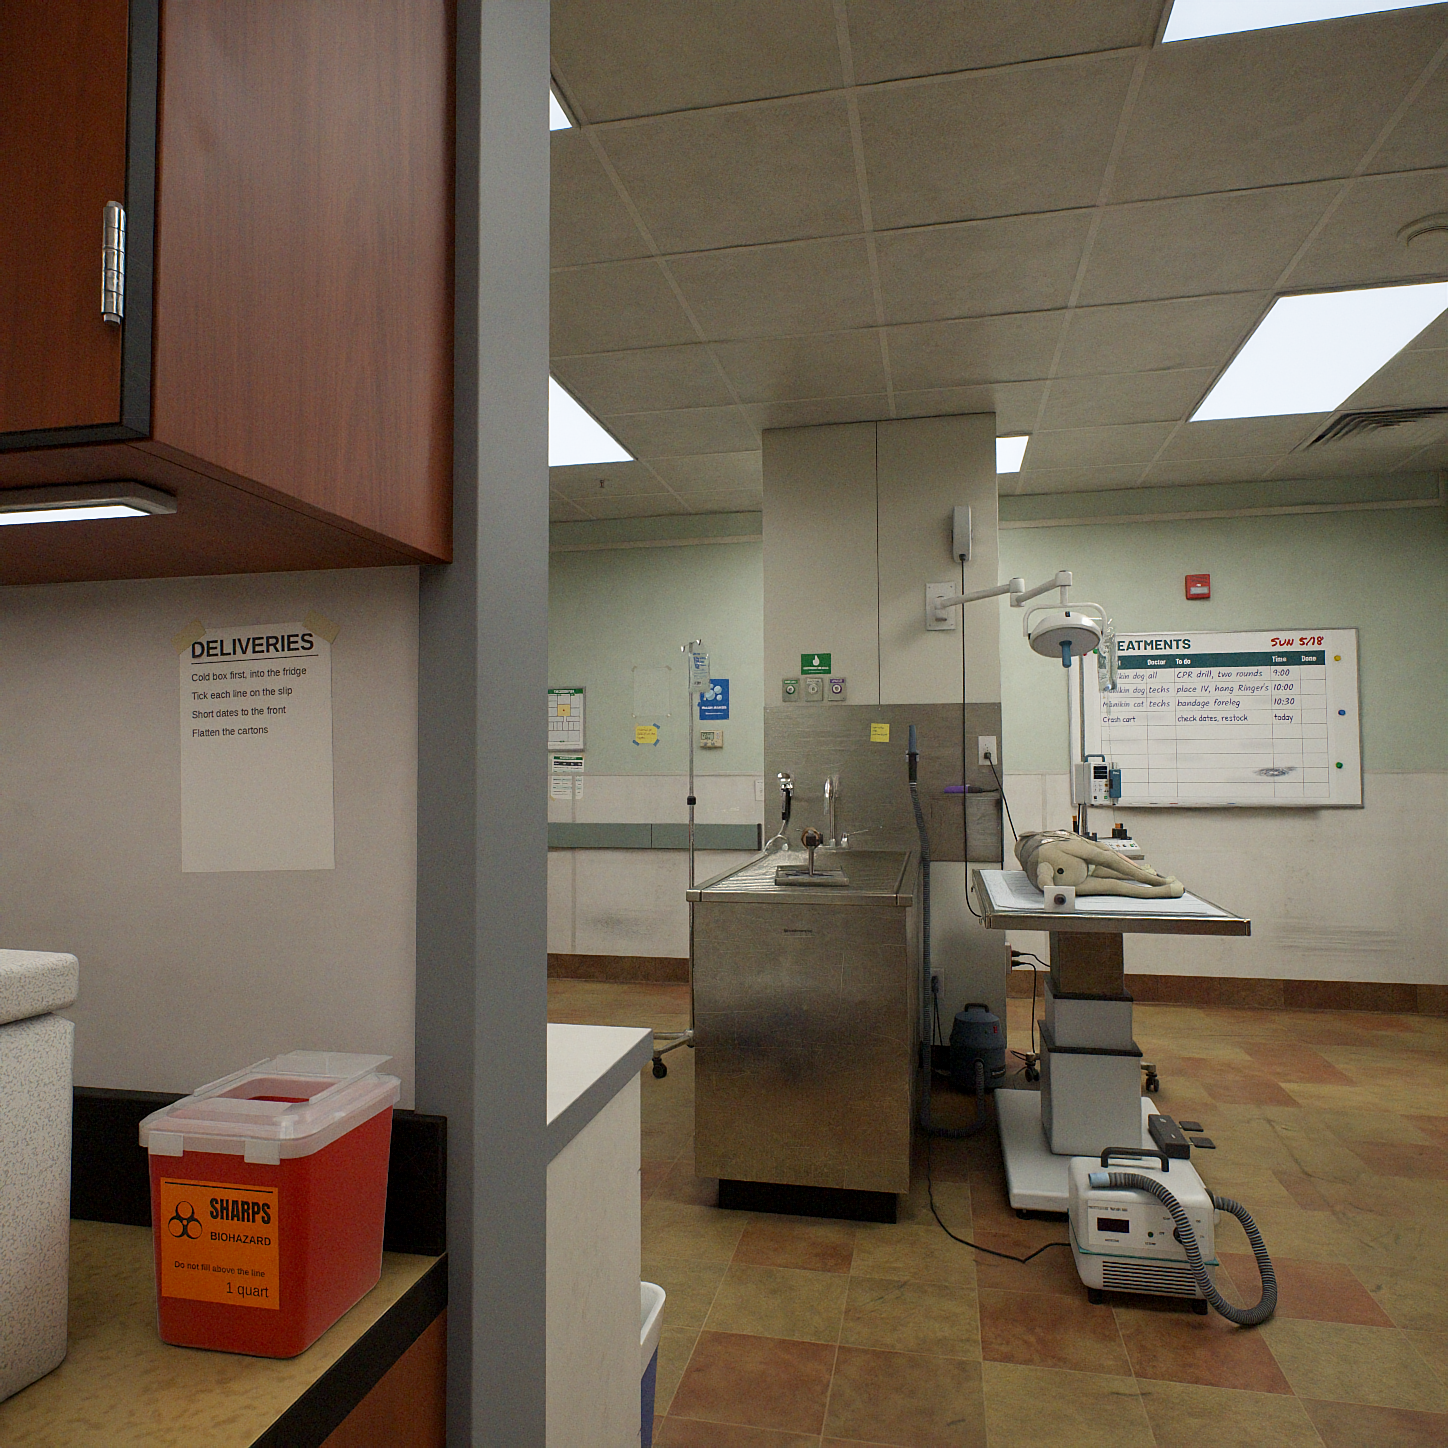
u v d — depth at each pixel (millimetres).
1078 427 4422
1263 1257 2364
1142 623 5377
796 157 2447
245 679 820
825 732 4298
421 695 775
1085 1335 2215
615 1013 5122
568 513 5876
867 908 2770
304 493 594
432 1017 761
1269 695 5220
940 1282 2445
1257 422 4371
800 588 4352
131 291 470
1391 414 4336
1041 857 3009
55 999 607
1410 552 5126
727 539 5857
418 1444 706
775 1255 2584
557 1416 1046
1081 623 3222
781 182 2552
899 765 4228
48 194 477
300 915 801
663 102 2244
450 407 774
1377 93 2225
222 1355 620
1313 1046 4462
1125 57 2108
